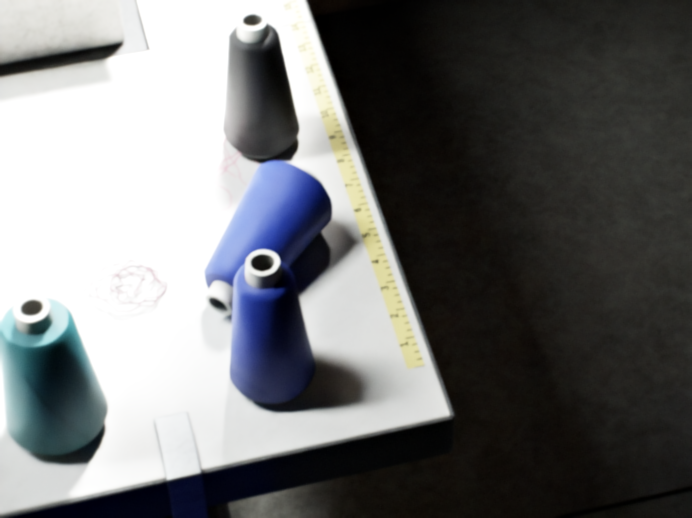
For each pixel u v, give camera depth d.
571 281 2.230
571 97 2.451
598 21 2.554
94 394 1.119
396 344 1.189
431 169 2.365
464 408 2.102
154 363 1.183
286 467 1.143
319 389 1.166
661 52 2.507
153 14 1.419
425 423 1.147
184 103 1.349
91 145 1.322
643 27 2.543
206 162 1.307
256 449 1.135
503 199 2.326
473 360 2.150
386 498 2.021
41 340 1.068
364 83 2.480
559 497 2.017
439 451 1.172
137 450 1.137
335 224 1.263
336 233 1.257
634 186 2.336
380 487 2.031
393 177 2.357
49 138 1.328
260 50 1.238
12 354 1.071
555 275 2.237
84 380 1.103
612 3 2.579
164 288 1.227
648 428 2.077
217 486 1.139
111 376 1.177
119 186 1.293
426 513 2.006
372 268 1.235
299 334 1.124
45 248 1.254
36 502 1.113
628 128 2.408
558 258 2.256
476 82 2.476
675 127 2.407
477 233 2.287
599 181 2.343
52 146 1.322
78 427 1.117
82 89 1.362
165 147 1.319
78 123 1.338
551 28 2.547
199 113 1.342
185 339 1.196
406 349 1.186
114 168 1.305
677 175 2.347
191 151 1.315
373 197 1.281
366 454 1.154
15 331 1.072
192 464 1.125
